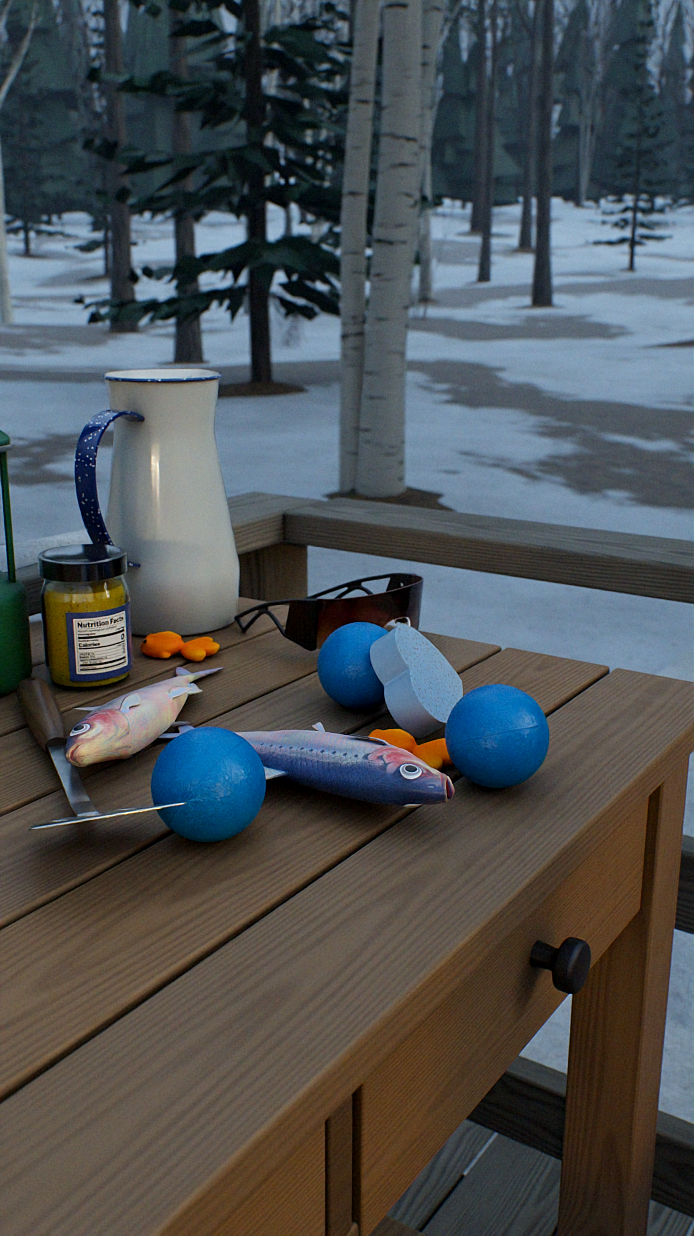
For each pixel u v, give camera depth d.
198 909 0.577
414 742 0.752
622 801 0.713
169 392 0.968
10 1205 0.392
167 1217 0.388
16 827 0.662
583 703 0.859
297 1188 0.507
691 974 1.996
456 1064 0.630
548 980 0.729
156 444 0.982
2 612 0.849
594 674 0.923
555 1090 1.308
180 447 0.986
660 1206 1.551
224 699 0.865
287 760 0.699
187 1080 0.453
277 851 0.635
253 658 0.959
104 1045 0.474
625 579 1.144
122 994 0.508
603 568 1.154
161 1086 0.450
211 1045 0.474
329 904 0.582
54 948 0.543
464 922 0.565
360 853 0.633
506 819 0.674
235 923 0.565
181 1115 0.434
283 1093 0.446
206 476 1.004
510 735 0.682
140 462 0.986
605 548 1.175
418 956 0.537
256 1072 0.458
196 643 0.963
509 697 0.695
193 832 0.624
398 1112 0.579
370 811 0.683
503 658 0.961
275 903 0.587
